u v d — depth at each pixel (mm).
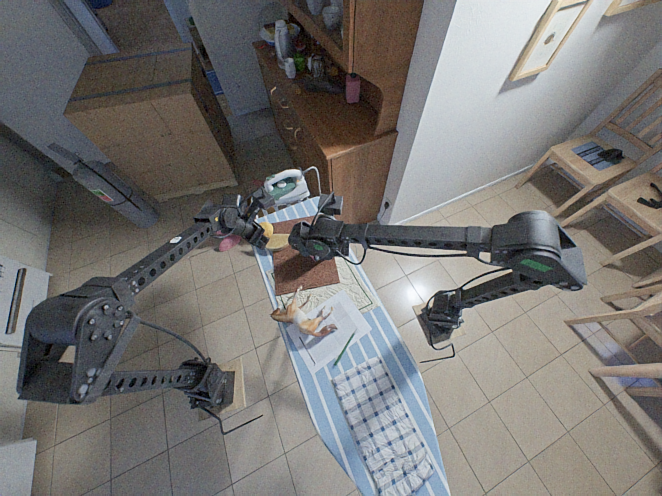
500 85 1238
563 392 1484
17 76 1838
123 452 1388
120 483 1323
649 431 1384
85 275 1937
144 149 1815
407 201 1817
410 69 1116
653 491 1264
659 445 1353
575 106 1777
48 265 1987
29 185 2065
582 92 1659
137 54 1871
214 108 2151
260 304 1792
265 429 1426
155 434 1425
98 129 1626
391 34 961
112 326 357
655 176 1726
